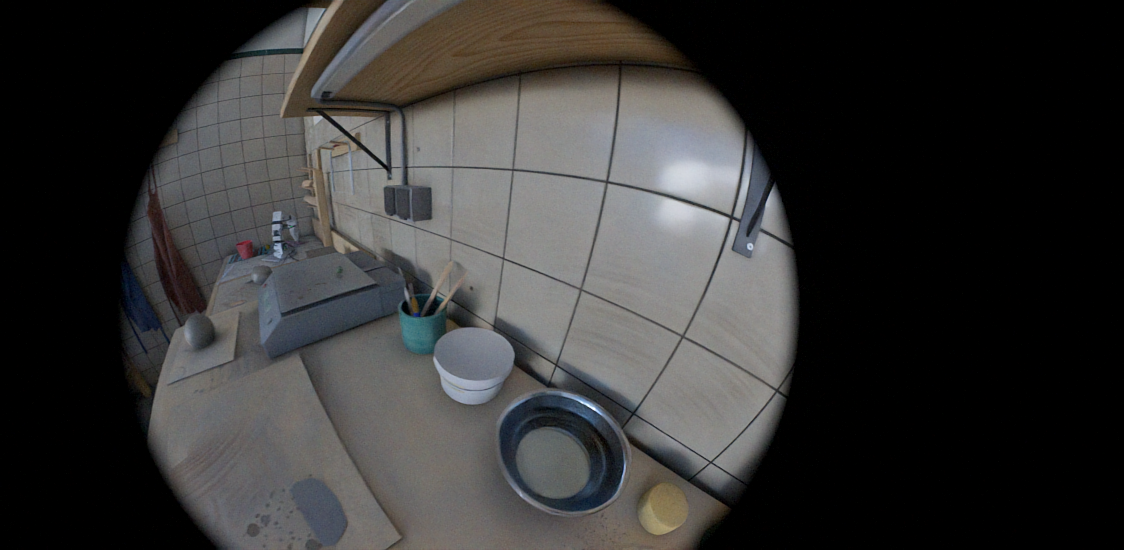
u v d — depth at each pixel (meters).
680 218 0.210
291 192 1.486
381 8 0.123
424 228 0.595
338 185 1.023
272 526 0.191
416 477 0.281
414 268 0.698
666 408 0.277
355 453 0.301
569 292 0.355
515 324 0.464
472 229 0.470
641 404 0.308
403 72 0.297
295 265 0.621
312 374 0.419
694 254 0.209
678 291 0.235
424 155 0.503
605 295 0.312
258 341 0.483
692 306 0.226
